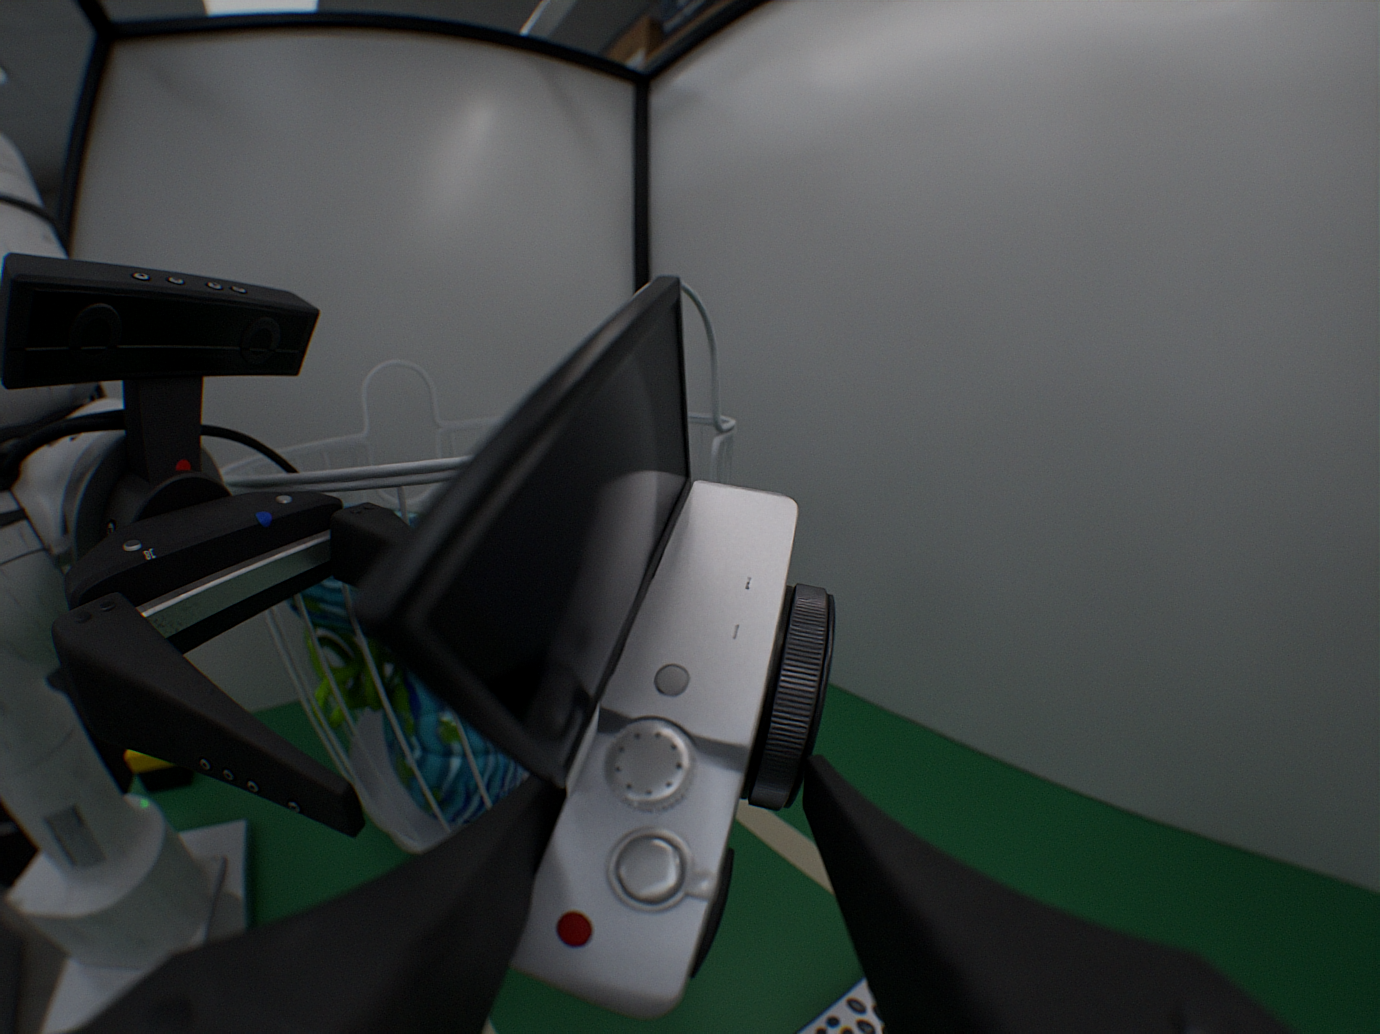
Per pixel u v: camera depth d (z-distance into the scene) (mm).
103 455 71
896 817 328
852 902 50
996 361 331
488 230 510
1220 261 165
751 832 329
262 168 300
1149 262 212
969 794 337
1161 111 153
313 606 250
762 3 381
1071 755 311
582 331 632
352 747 323
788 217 457
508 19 1449
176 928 101
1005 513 349
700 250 572
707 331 244
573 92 522
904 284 378
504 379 573
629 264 657
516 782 294
